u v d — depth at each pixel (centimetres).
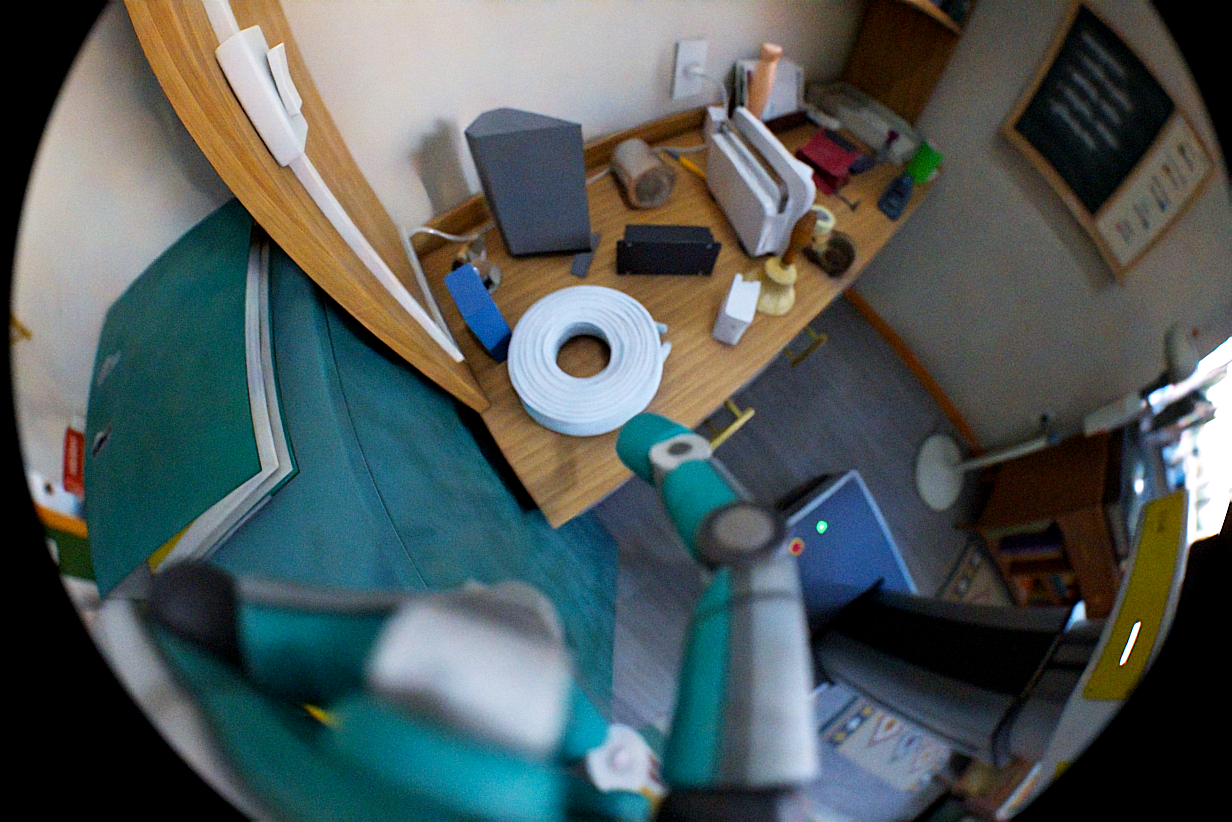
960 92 54.9
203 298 12.7
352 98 25.5
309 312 16.2
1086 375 48.5
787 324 45.4
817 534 76.9
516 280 47.4
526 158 33.4
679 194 56.4
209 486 7.8
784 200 38.5
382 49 23.5
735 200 47.8
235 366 11.5
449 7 24.4
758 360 42.9
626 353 36.8
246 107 6.6
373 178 35.1
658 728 65.0
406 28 23.4
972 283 84.8
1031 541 55.5
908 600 52.0
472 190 48.0
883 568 70.3
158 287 11.4
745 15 47.4
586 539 58.6
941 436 109.7
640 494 105.3
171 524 5.3
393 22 21.8
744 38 52.6
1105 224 30.0
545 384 35.1
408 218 43.6
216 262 14.4
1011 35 29.2
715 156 48.6
